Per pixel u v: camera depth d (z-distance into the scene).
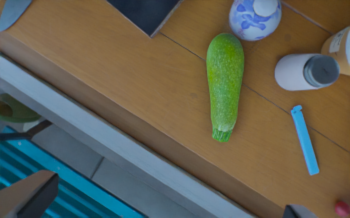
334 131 0.417
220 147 0.439
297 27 0.406
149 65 0.436
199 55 0.426
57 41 0.447
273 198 0.439
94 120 0.801
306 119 0.420
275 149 0.430
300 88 0.360
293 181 0.433
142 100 0.443
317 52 0.407
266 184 0.438
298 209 0.118
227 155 0.439
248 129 0.431
